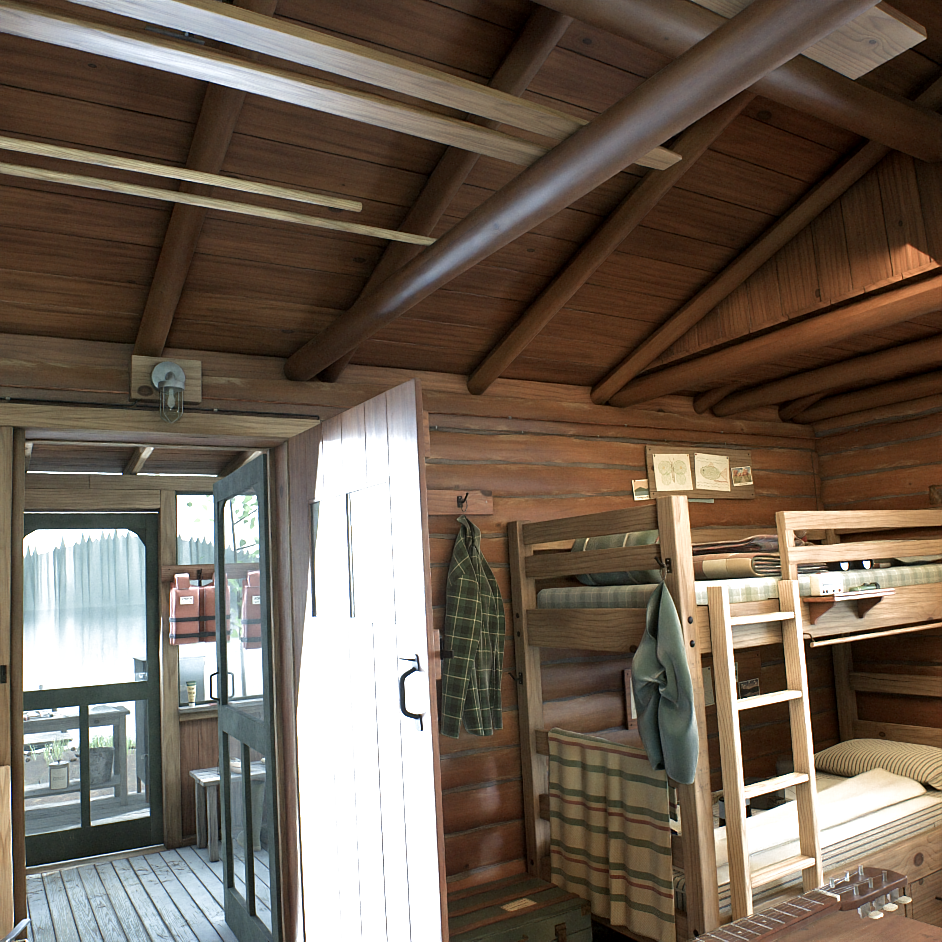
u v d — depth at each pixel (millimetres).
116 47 1231
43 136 1916
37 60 1738
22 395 2438
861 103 2116
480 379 3286
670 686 2307
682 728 2268
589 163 1501
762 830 2698
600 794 2724
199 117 1911
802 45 1150
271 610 2929
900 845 2842
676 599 2436
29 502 4533
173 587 4814
